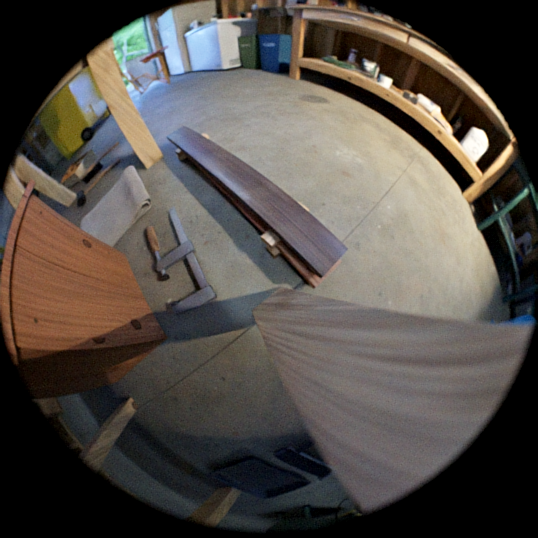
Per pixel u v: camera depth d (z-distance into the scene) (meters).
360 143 0.576
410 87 0.498
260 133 0.571
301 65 0.722
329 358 0.098
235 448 0.258
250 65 1.027
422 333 0.058
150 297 0.383
